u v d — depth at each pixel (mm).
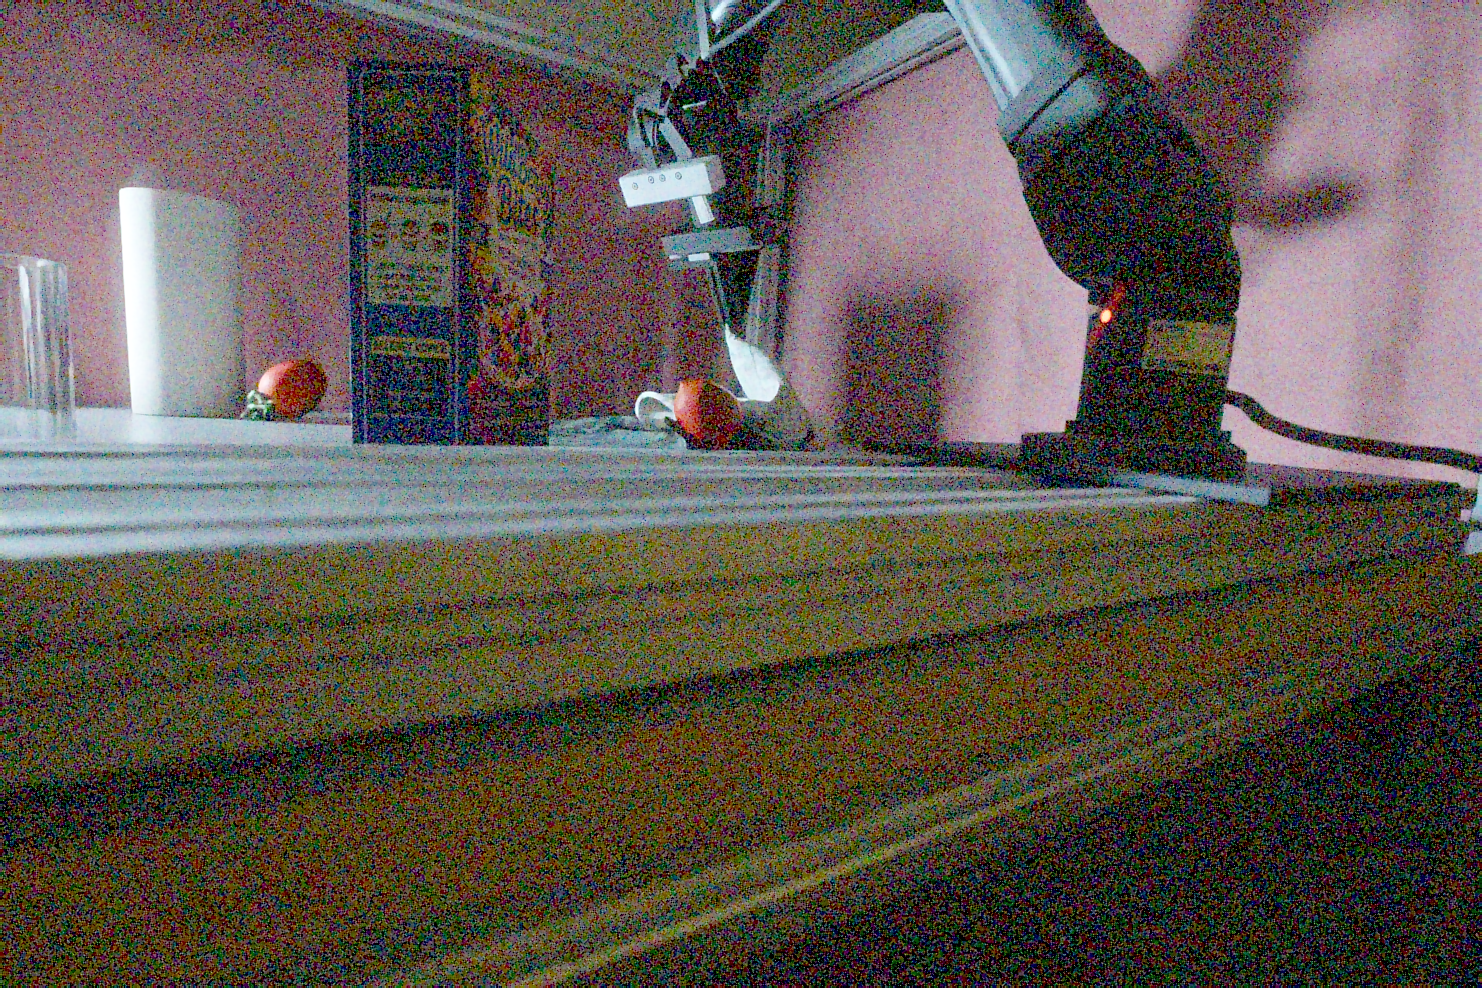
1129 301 312
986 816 180
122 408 815
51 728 83
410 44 968
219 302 741
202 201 714
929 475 245
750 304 1285
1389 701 1666
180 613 88
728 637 132
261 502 144
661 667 125
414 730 107
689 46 611
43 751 83
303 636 100
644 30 1283
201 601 89
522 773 102
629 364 1212
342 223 958
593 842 110
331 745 101
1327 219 585
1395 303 552
